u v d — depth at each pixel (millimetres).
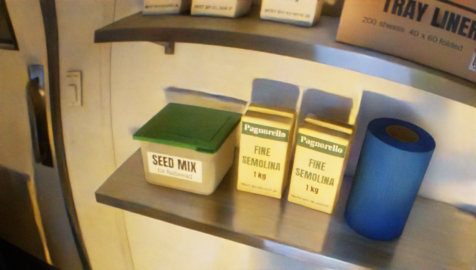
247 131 697
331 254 719
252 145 715
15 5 663
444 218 871
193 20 526
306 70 765
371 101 789
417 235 808
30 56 766
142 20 526
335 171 724
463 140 807
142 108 877
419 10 458
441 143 823
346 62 503
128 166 785
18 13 678
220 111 781
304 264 1144
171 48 749
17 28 707
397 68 496
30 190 1163
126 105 874
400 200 705
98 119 912
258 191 789
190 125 718
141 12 584
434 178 884
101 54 766
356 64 502
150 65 791
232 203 763
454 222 869
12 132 976
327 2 656
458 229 853
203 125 725
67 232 1276
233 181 813
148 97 853
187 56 770
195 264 1235
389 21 479
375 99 784
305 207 798
